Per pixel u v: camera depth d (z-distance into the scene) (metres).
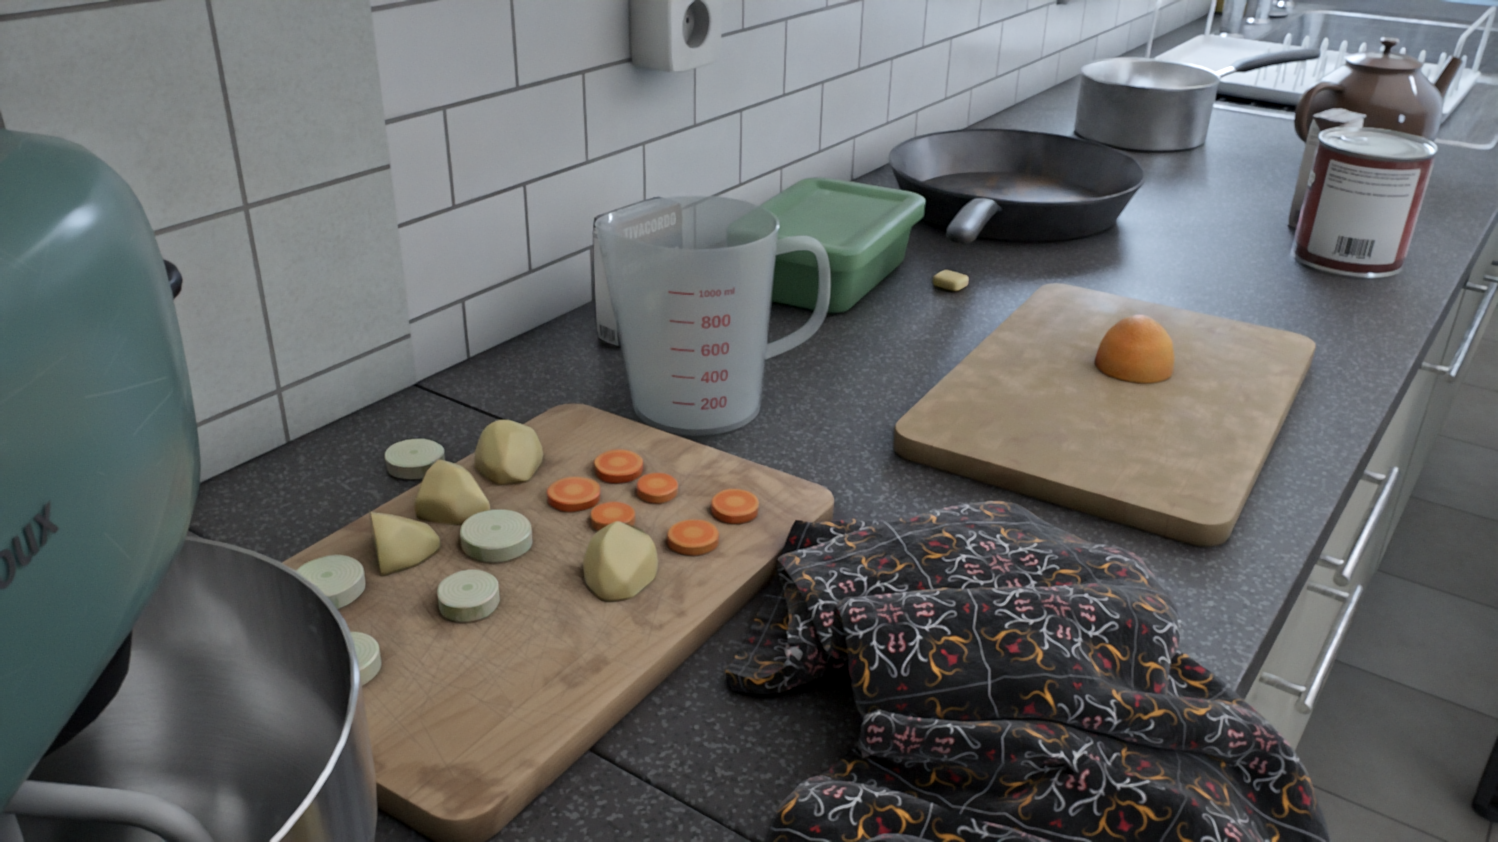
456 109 0.907
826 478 0.839
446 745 0.582
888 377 0.978
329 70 0.808
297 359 0.853
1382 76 1.422
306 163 0.814
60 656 0.268
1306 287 1.162
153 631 0.445
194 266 0.769
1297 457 0.877
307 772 0.440
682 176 1.157
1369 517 1.013
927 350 1.024
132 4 0.692
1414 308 1.122
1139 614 0.609
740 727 0.623
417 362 0.947
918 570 0.664
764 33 1.200
